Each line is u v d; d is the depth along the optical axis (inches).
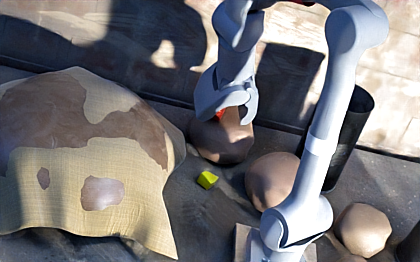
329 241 68.82
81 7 71.47
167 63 74.71
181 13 72.05
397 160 79.37
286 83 76.12
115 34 72.87
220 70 65.48
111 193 60.66
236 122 70.89
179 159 66.86
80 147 60.98
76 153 60.58
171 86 76.06
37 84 64.86
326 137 57.68
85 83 66.14
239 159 70.74
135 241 63.00
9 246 59.43
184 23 72.54
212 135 69.96
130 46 73.55
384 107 77.72
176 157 66.39
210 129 69.98
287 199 60.75
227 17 61.59
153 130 65.04
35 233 60.91
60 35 72.97
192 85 76.00
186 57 74.47
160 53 74.21
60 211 59.11
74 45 73.57
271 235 60.36
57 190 59.43
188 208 67.06
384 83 76.15
